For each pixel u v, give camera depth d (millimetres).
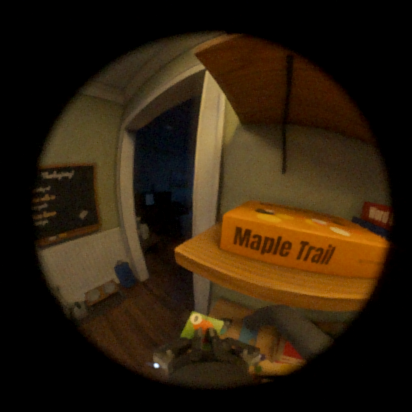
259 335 254
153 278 1394
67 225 531
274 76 81
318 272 78
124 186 954
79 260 637
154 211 2567
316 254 79
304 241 85
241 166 322
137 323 650
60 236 436
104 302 699
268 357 146
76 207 622
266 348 187
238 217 118
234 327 308
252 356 50
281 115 188
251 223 111
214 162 346
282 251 99
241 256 124
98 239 893
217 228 207
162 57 294
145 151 2483
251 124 272
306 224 102
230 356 53
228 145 326
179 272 1632
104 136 722
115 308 705
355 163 132
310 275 79
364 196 130
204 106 313
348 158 143
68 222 543
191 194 4779
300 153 225
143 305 905
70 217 564
